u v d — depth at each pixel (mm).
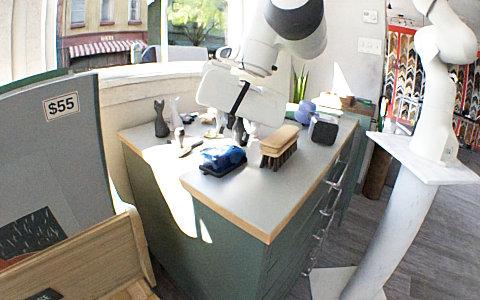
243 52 360
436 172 325
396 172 1952
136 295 659
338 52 1400
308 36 274
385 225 544
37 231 151
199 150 516
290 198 333
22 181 115
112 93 657
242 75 1224
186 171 414
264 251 299
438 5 234
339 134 672
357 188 1597
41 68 406
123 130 681
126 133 648
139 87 741
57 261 186
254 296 358
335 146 561
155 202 583
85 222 217
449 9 216
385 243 533
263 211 303
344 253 1048
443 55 300
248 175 404
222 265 404
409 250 947
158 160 458
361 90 1369
